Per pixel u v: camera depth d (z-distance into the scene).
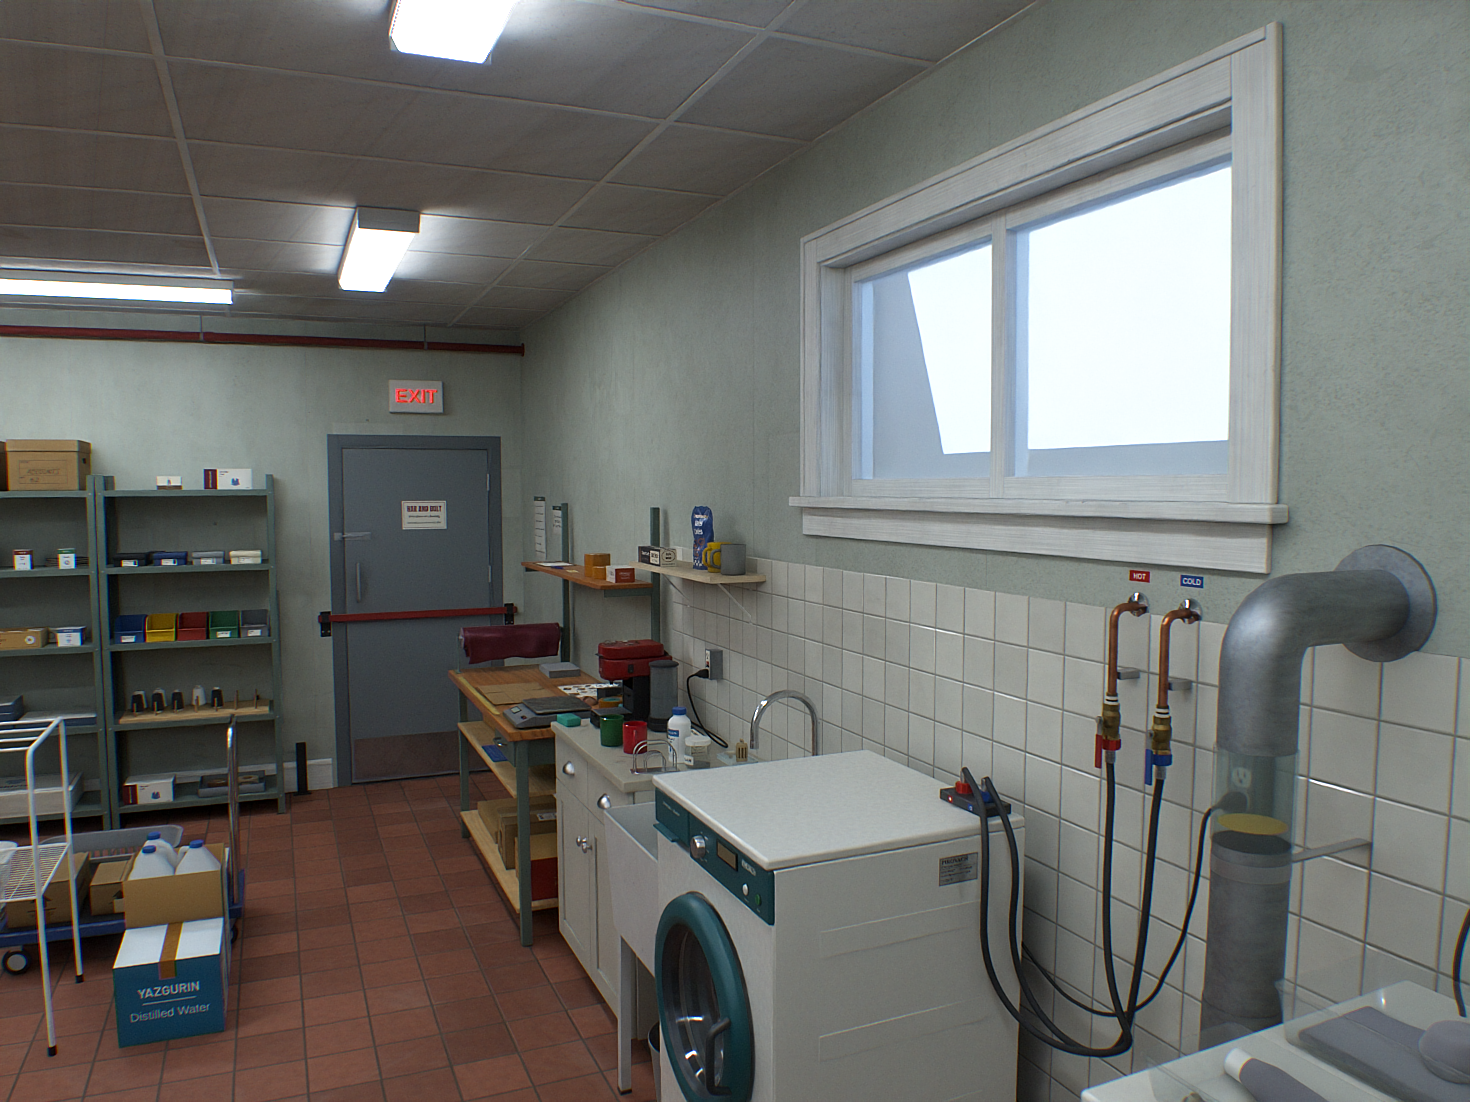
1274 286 1.581
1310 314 1.544
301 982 3.692
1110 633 1.860
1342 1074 1.105
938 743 2.469
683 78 2.460
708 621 3.762
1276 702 1.314
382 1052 3.229
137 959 3.253
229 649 5.896
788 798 2.171
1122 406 2.043
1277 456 1.602
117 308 5.437
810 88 2.524
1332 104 1.491
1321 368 1.531
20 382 5.389
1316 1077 1.102
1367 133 1.444
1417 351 1.393
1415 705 1.405
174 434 5.714
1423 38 1.359
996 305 2.341
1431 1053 1.062
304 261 4.403
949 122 2.361
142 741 5.736
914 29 2.186
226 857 4.176
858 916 1.893
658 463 4.216
